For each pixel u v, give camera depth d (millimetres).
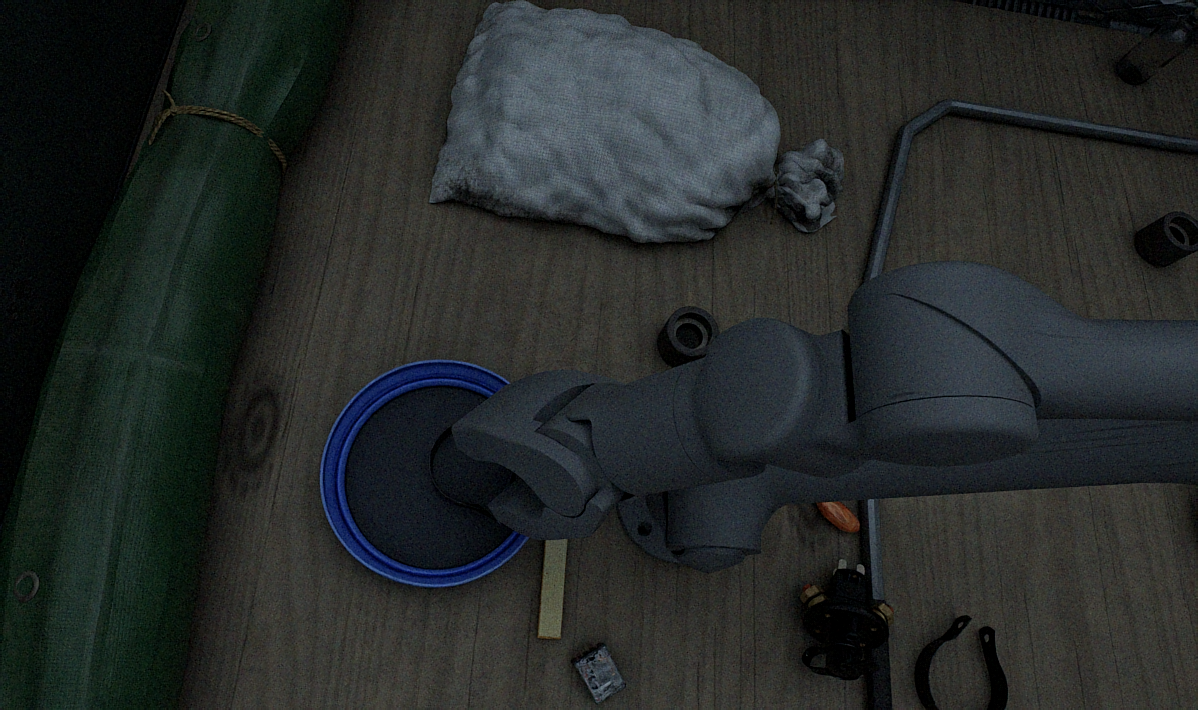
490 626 587
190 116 588
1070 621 651
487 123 681
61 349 510
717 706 589
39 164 556
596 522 433
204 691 545
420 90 749
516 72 669
